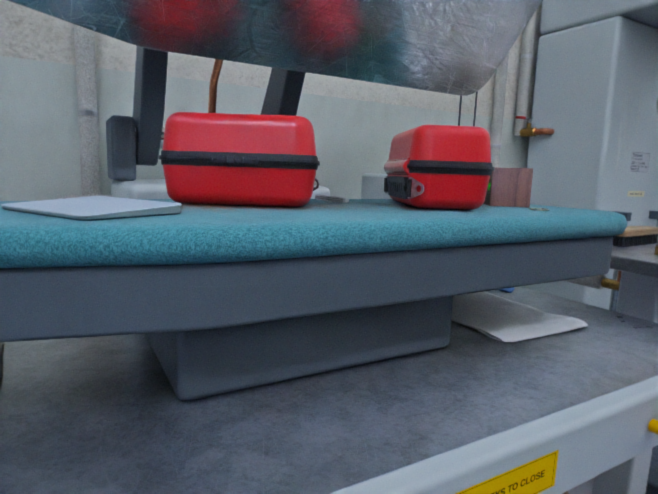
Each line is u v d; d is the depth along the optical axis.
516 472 0.431
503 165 1.773
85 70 1.017
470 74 1.007
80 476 0.382
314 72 0.863
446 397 0.541
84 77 1.018
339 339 0.592
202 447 0.428
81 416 0.474
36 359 0.607
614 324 0.837
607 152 1.517
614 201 1.579
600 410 0.502
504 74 1.636
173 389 0.524
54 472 0.386
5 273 0.389
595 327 0.816
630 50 1.496
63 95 1.041
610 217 0.737
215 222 0.440
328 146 1.391
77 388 0.532
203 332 0.502
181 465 0.401
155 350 0.617
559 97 1.637
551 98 1.664
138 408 0.493
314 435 0.454
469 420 0.491
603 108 1.506
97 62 1.064
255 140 0.597
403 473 0.385
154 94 0.871
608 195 1.556
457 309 0.883
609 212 0.768
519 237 0.632
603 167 1.523
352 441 0.446
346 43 0.838
